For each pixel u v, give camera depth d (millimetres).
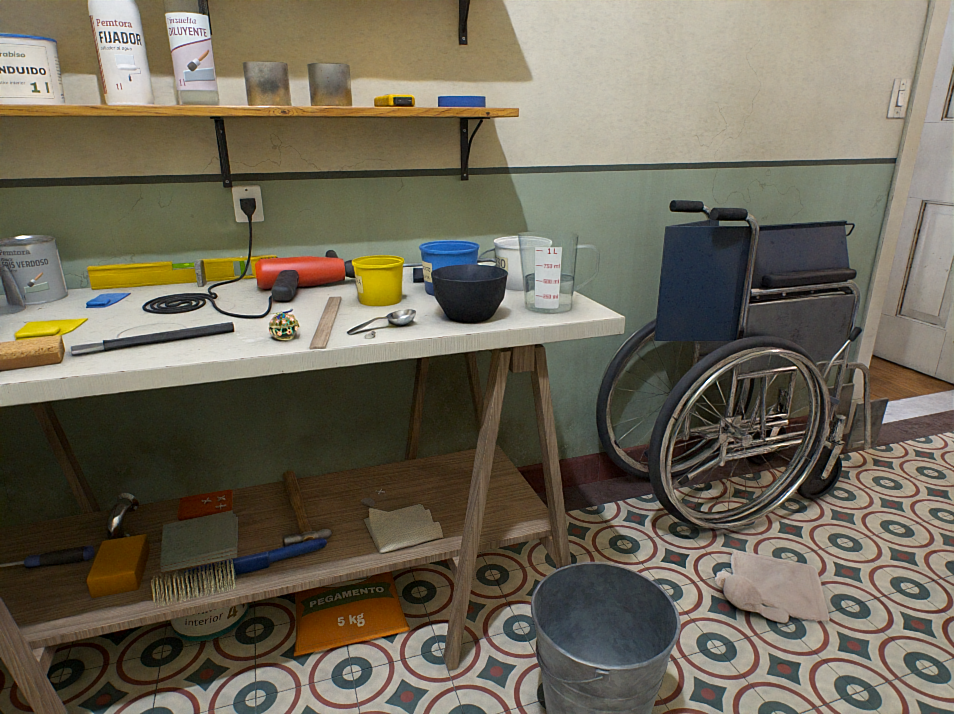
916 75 2010
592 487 2087
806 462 1886
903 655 1425
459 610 1338
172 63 1365
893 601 1586
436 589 1630
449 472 1684
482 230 1717
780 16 1798
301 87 1461
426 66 1534
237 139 1453
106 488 1614
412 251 1672
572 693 1128
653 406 2113
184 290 1402
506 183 1695
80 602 1227
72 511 1605
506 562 1730
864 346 2323
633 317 1970
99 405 1543
